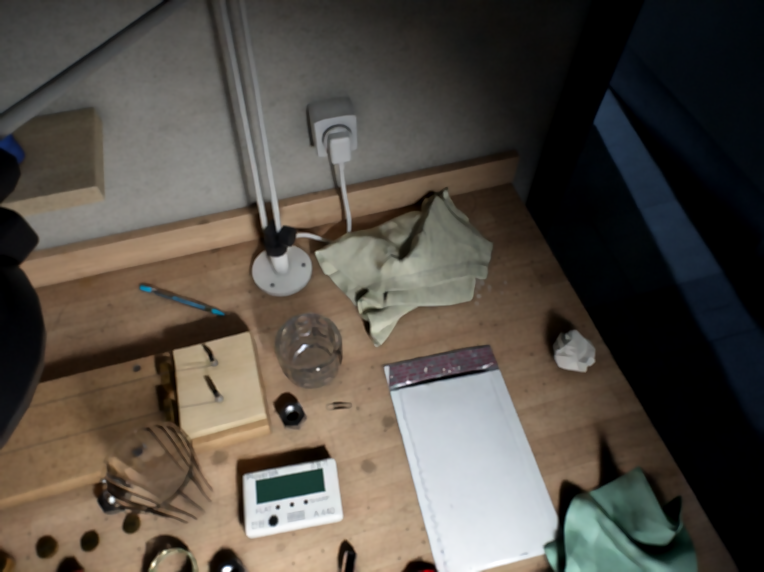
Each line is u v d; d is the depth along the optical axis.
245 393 0.683
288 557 0.624
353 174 0.838
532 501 0.650
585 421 0.709
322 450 0.690
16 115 0.329
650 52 2.136
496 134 0.855
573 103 0.831
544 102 0.829
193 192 0.779
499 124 0.840
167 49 0.604
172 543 0.633
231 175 0.773
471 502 0.644
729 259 1.910
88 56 0.372
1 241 0.312
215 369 0.701
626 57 2.269
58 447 0.663
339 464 0.680
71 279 0.827
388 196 0.875
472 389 0.722
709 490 1.495
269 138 0.739
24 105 0.333
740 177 1.871
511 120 0.840
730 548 1.418
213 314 0.797
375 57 0.684
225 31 0.537
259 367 0.744
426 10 0.653
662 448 0.690
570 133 0.884
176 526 0.643
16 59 0.570
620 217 2.014
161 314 0.797
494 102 0.800
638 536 0.607
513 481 0.659
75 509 0.653
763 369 1.686
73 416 0.684
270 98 0.690
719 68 1.853
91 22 0.561
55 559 0.625
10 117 0.326
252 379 0.693
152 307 0.804
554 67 0.779
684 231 1.978
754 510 1.468
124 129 0.669
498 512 0.638
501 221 0.890
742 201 1.886
